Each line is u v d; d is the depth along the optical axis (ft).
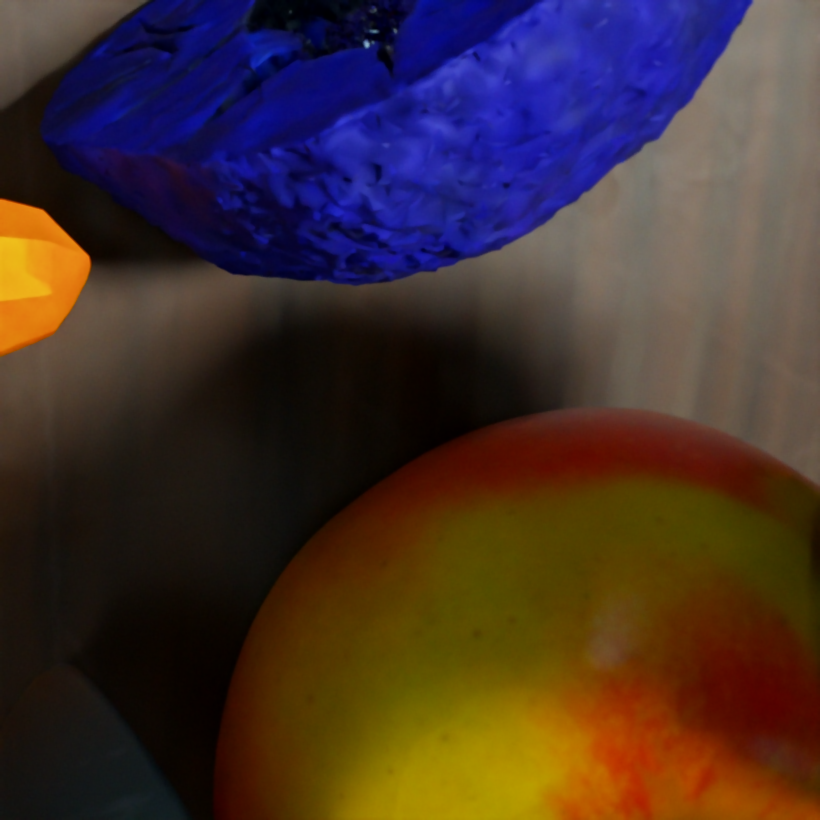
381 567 0.594
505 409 0.721
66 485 0.692
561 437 0.610
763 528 0.580
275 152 0.549
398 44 0.557
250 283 0.693
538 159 0.557
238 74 0.594
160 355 0.691
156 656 0.711
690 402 0.736
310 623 0.602
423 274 0.705
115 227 0.679
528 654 0.558
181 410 0.696
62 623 0.701
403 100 0.538
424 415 0.715
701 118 0.716
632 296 0.723
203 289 0.690
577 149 0.566
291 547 0.714
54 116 0.640
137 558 0.703
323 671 0.589
